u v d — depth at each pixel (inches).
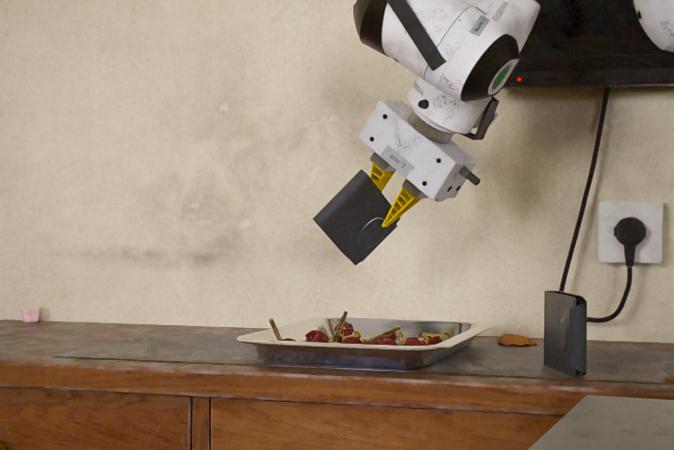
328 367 52.19
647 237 63.74
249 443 51.62
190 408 52.38
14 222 74.96
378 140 57.37
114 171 73.17
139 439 52.95
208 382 51.34
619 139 65.40
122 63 72.98
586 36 62.56
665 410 40.48
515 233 66.89
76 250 73.85
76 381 52.95
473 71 50.18
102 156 73.37
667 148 64.75
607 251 64.28
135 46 72.75
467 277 67.60
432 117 54.99
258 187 70.78
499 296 67.14
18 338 63.53
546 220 66.45
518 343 61.50
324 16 69.66
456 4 50.86
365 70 69.05
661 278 64.88
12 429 54.57
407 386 49.08
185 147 71.96
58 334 65.76
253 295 70.90
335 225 57.01
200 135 71.71
